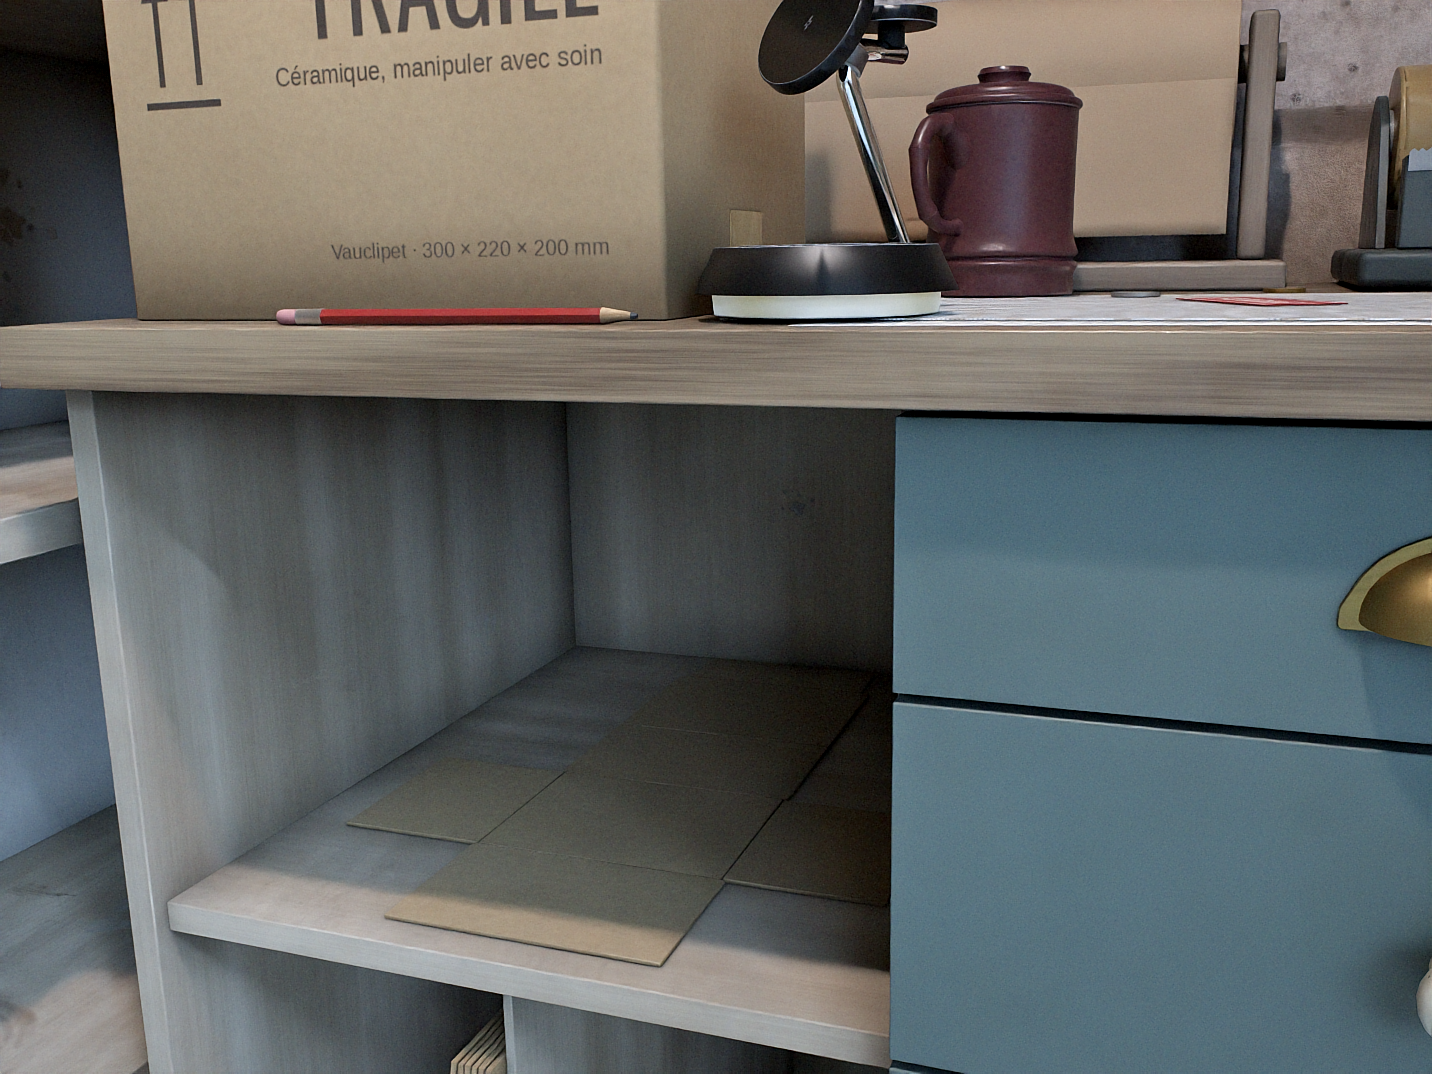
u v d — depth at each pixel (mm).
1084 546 511
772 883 761
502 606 1107
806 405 516
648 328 537
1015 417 515
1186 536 497
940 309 624
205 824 786
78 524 743
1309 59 956
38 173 1092
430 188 619
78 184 1131
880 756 956
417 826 846
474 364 562
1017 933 553
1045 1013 556
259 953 839
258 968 839
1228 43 854
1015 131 730
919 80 924
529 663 1158
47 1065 815
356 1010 942
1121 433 497
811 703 1062
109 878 1061
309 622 867
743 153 675
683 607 1197
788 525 1146
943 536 529
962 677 538
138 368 624
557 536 1194
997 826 546
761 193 705
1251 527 488
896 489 531
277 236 653
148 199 675
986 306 646
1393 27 934
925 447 524
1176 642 506
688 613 1197
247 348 600
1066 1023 554
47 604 1125
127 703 724
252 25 633
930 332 494
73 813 1164
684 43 594
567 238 601
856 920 723
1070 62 888
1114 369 474
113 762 736
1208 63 860
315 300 653
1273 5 957
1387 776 490
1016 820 543
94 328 629
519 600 1134
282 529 836
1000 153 733
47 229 1103
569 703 1081
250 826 824
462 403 1029
